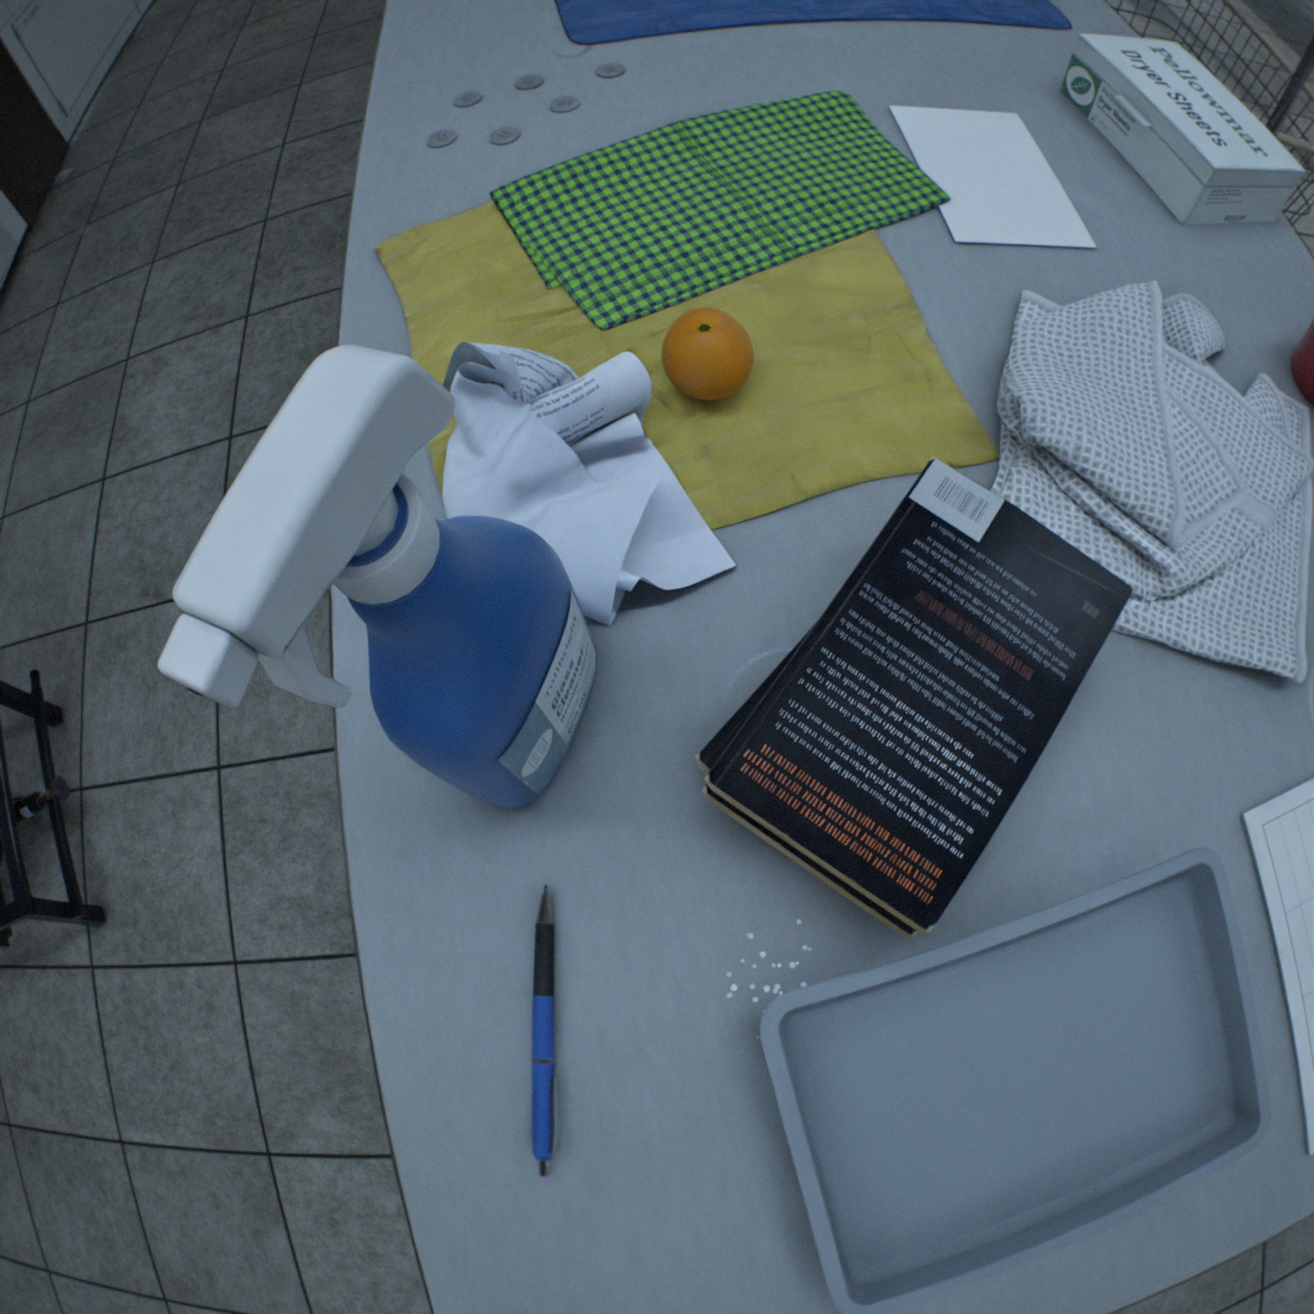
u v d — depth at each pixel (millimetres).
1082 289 492
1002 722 348
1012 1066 363
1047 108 553
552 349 482
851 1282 330
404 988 386
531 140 542
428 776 415
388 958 390
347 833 408
